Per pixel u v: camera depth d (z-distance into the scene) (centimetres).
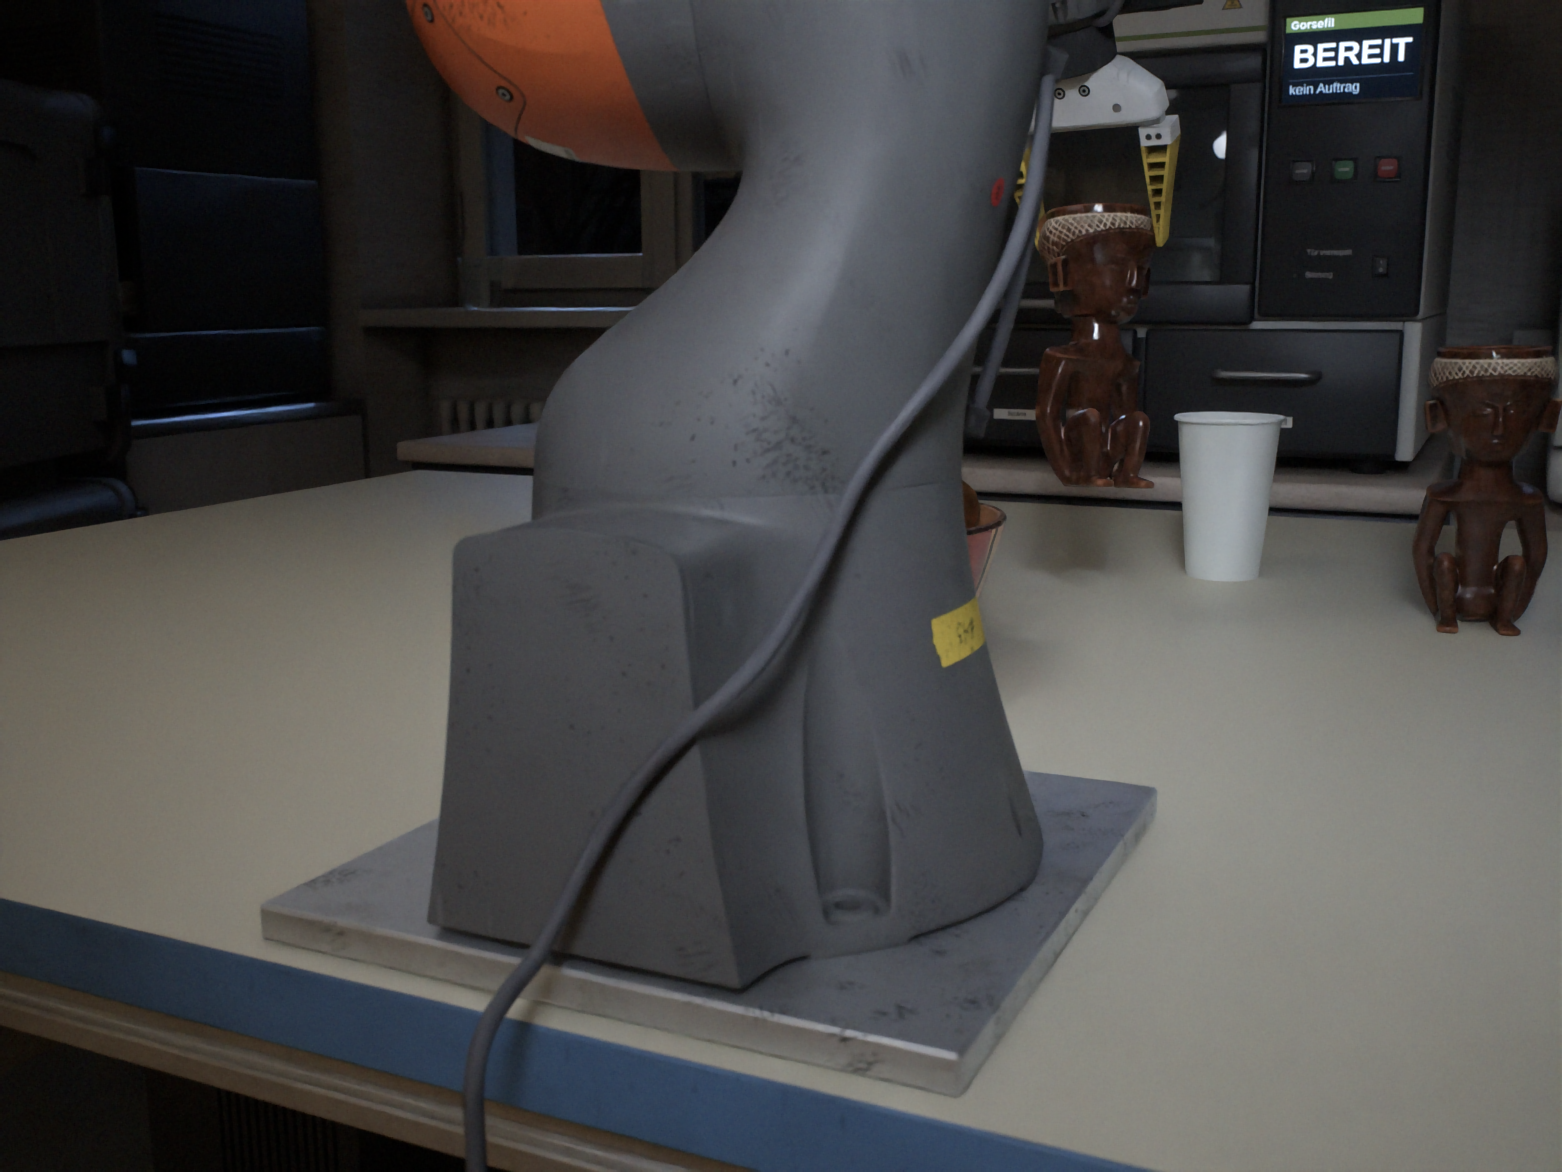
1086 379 110.4
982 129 53.4
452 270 339.2
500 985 54.0
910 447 55.6
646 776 49.3
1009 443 194.5
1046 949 55.0
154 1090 128.8
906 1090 47.6
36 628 114.2
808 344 53.1
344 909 58.0
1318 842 68.4
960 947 54.2
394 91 317.8
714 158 57.9
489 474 207.4
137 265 267.1
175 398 275.0
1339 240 171.6
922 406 54.1
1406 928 59.2
